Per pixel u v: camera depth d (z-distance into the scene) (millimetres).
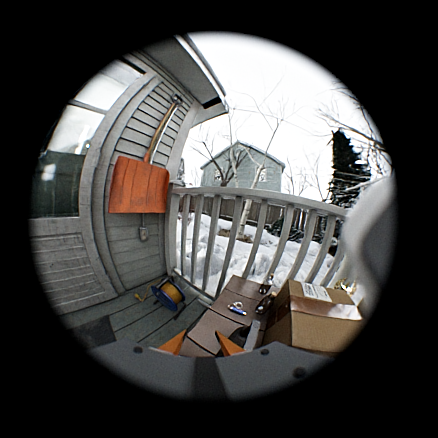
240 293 251
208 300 574
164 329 229
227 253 441
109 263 294
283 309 97
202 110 691
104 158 189
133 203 406
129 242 467
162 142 501
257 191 319
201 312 441
